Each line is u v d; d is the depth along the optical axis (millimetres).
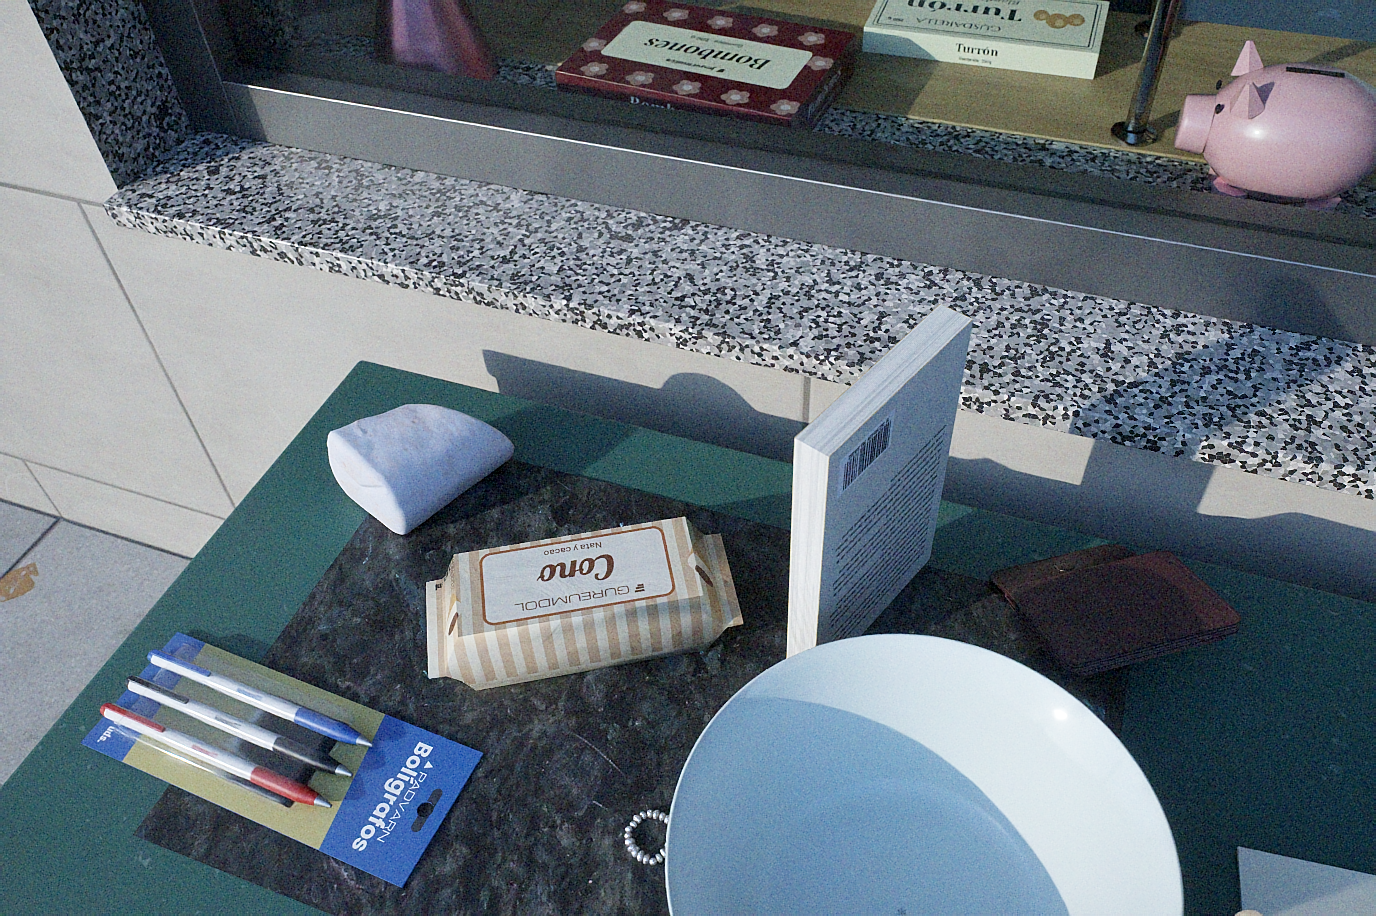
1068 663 548
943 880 511
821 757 528
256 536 688
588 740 582
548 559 599
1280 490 673
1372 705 577
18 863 551
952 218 727
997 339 705
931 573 644
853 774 537
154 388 1057
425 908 526
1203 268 689
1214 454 646
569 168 811
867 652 518
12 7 770
